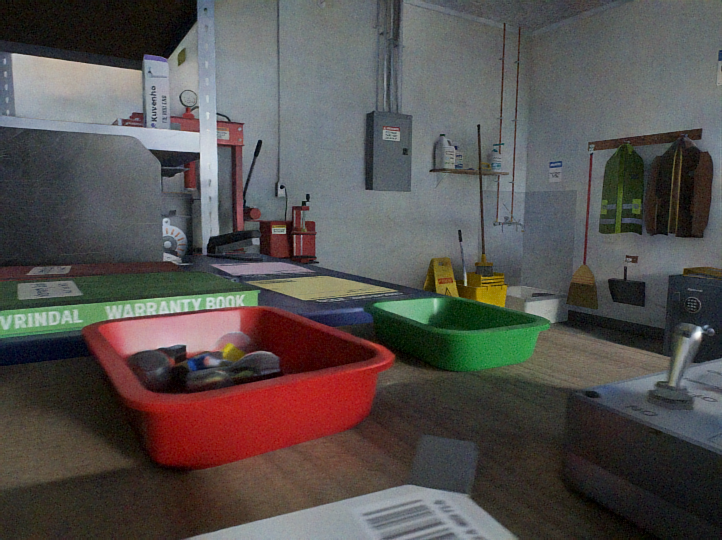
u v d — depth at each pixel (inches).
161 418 7.60
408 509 4.80
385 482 7.81
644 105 163.80
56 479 7.79
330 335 11.49
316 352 11.94
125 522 6.74
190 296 19.34
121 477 7.87
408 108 174.15
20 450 8.71
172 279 23.75
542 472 8.16
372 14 163.66
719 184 146.41
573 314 189.81
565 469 7.49
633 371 13.46
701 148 150.03
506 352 13.37
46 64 120.94
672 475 6.06
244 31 143.66
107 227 33.71
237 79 143.96
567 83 187.68
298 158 155.59
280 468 8.20
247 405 8.07
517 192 204.11
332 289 26.62
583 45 181.39
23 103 119.41
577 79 184.07
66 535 6.46
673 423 6.42
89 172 32.89
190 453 7.77
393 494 5.06
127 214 34.22
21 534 6.47
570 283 187.09
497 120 195.32
